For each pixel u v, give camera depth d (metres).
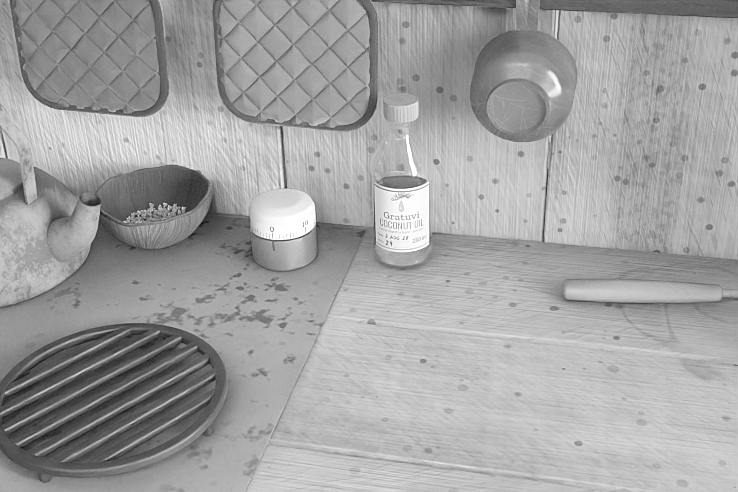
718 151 0.979
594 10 0.916
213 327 0.946
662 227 1.032
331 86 0.977
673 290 0.945
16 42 1.035
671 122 0.975
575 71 0.945
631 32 0.941
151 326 0.917
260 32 0.967
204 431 0.815
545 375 0.876
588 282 0.961
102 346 0.899
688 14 0.899
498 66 0.913
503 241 1.067
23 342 0.934
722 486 0.758
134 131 1.115
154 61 1.008
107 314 0.969
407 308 0.967
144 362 0.903
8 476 0.785
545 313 0.954
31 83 1.052
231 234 1.091
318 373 0.887
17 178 1.008
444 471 0.780
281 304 0.975
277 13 0.955
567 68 0.923
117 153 1.134
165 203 1.108
